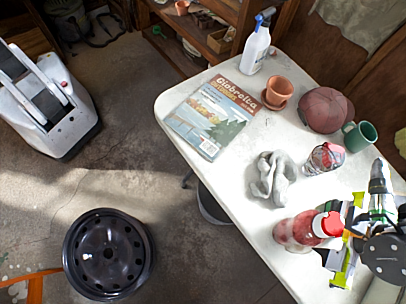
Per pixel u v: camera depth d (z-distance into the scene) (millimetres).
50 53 1229
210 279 1127
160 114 670
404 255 211
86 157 1355
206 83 724
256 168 624
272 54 811
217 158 627
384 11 731
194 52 1490
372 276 513
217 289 1106
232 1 815
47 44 1433
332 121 642
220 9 865
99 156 1366
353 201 379
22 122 1010
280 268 515
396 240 219
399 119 914
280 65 807
